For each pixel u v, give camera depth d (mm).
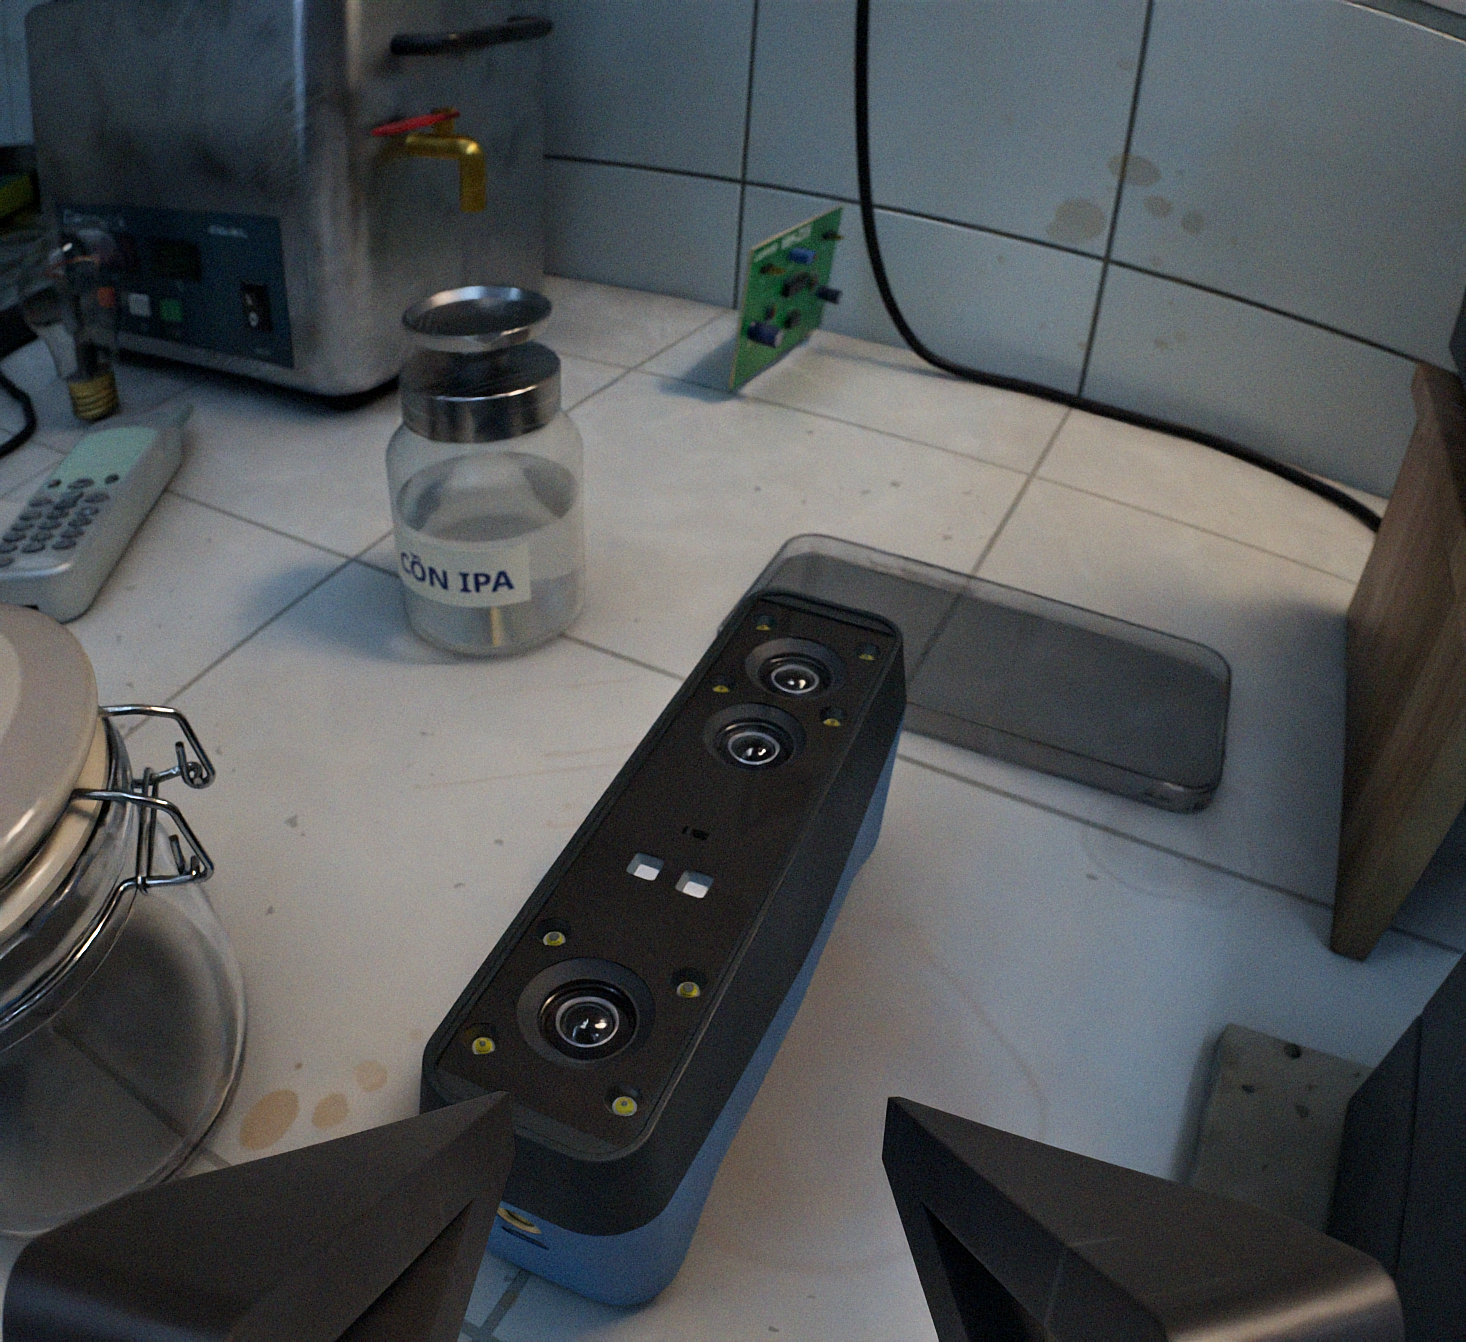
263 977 245
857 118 464
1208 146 452
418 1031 239
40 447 451
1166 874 295
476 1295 190
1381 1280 63
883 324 580
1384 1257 157
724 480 448
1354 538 463
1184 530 449
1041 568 414
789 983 208
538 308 313
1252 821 313
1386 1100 193
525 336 296
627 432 477
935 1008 256
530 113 492
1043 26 451
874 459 473
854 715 233
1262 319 487
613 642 359
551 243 637
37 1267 58
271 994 241
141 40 389
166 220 444
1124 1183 93
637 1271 173
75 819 160
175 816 167
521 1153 153
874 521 431
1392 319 455
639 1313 192
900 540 421
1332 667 380
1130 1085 240
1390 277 444
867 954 268
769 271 470
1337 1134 218
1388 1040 250
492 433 304
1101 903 285
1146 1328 65
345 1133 215
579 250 632
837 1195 216
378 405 489
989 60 473
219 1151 206
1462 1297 121
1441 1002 185
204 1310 59
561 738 321
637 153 580
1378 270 446
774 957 197
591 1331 187
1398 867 249
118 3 381
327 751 308
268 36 364
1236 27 411
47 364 532
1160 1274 71
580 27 545
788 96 526
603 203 607
